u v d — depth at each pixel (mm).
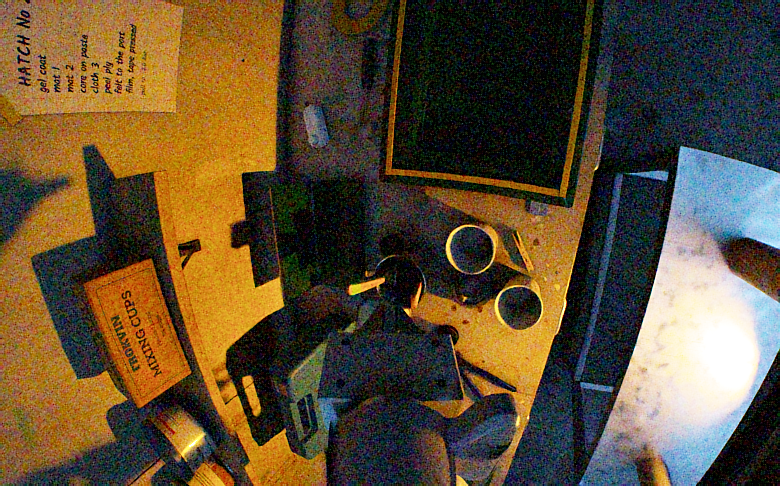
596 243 1326
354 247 707
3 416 185
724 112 882
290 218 632
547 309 665
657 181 1120
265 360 804
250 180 608
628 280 1347
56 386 275
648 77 938
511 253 636
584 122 428
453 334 744
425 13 407
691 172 485
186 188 460
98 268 285
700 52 803
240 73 469
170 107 363
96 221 309
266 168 641
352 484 137
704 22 730
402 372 208
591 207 1264
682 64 859
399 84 480
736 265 492
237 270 646
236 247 626
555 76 407
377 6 457
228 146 519
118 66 242
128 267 289
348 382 193
